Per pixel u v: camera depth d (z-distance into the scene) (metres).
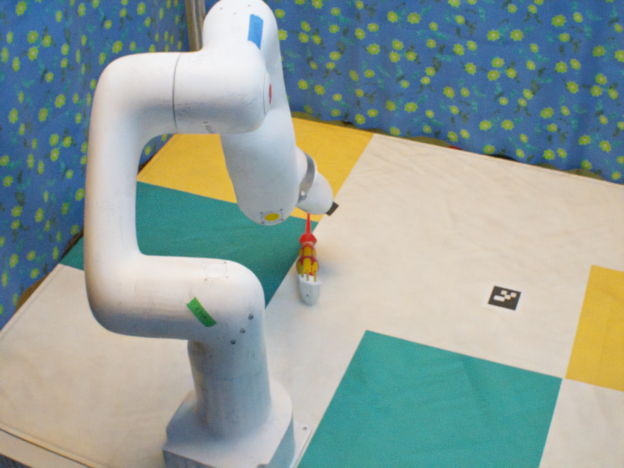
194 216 1.342
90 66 1.260
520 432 1.010
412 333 1.143
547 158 1.429
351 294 1.203
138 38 1.343
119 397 1.065
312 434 1.019
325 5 1.402
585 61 1.288
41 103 1.157
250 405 0.895
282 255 1.268
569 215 1.325
